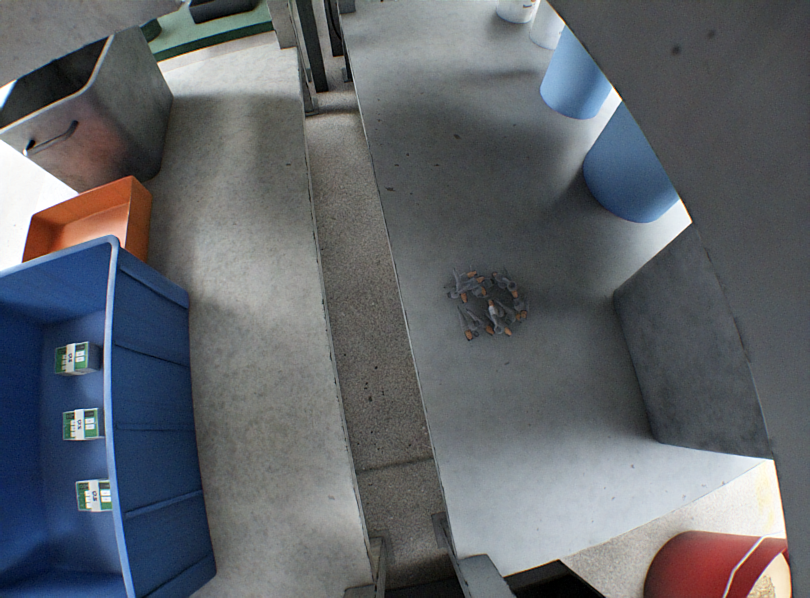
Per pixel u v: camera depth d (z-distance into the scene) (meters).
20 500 0.339
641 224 0.531
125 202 0.540
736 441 0.275
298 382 0.454
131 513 0.263
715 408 0.304
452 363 0.462
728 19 0.052
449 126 0.588
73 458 0.407
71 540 0.367
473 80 0.629
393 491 0.589
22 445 0.373
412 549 0.556
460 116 0.596
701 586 0.381
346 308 0.694
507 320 0.467
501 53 0.661
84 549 0.365
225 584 0.368
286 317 0.481
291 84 0.627
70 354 0.429
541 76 0.639
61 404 0.431
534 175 0.556
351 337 0.676
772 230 0.058
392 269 0.720
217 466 0.418
